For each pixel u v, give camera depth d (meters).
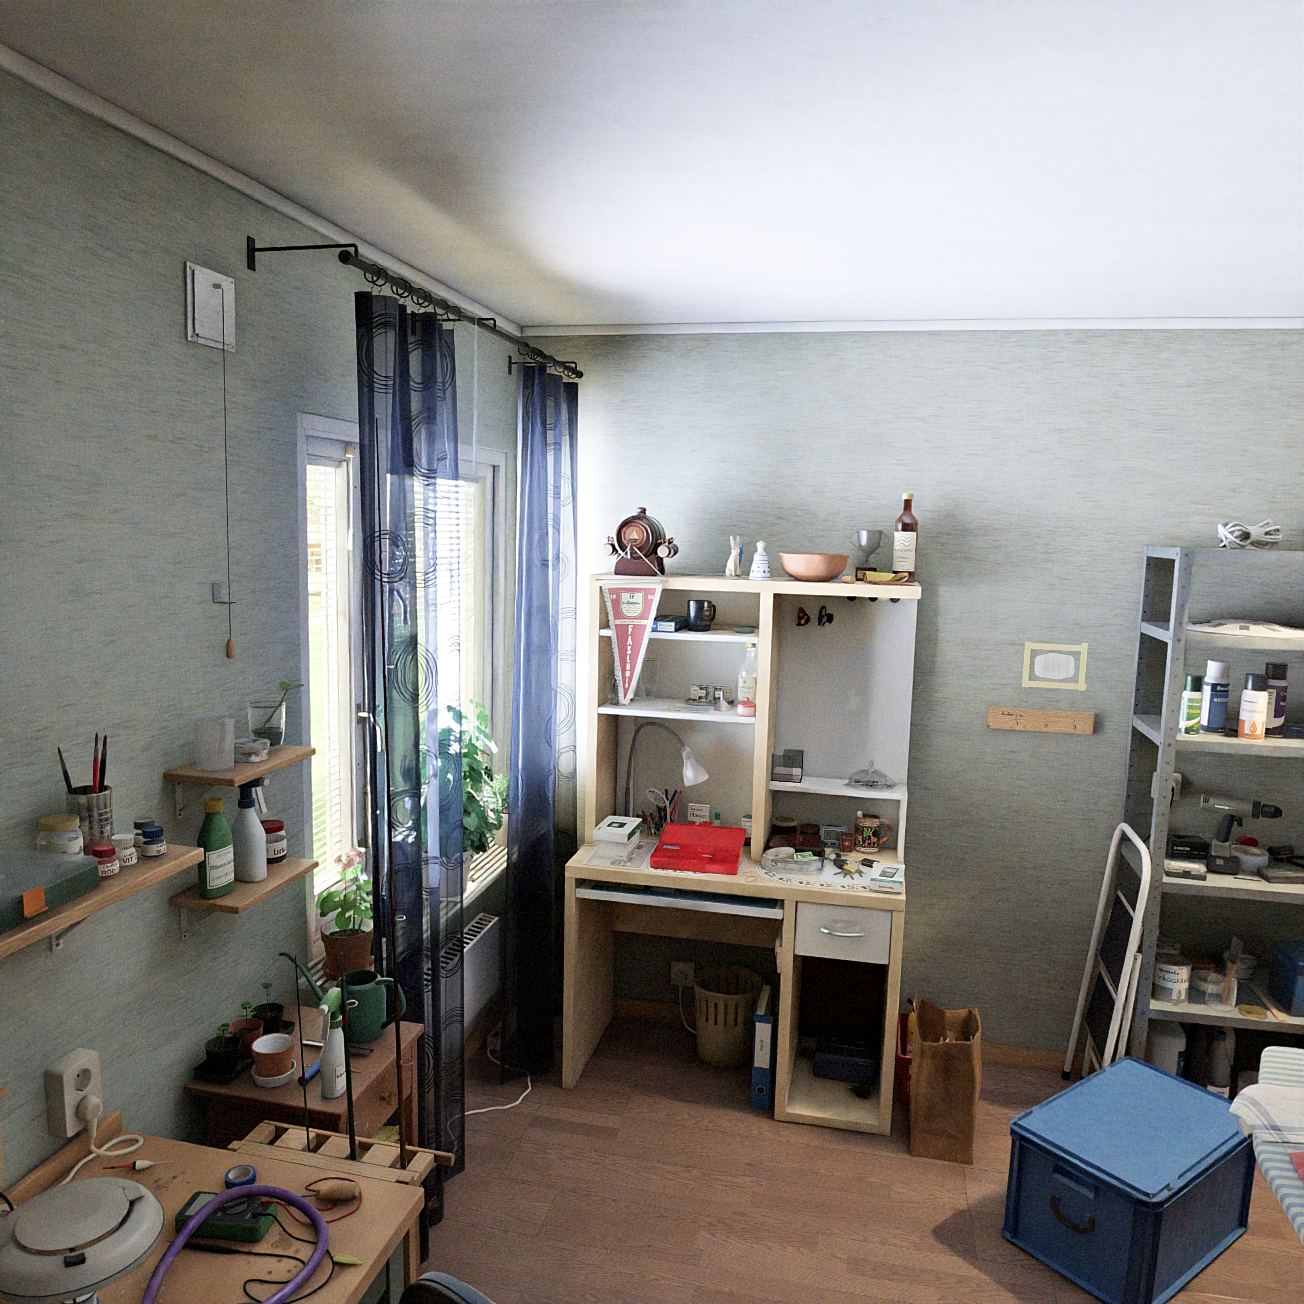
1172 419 3.122
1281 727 2.905
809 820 3.473
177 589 1.894
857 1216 2.684
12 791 1.544
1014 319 3.174
